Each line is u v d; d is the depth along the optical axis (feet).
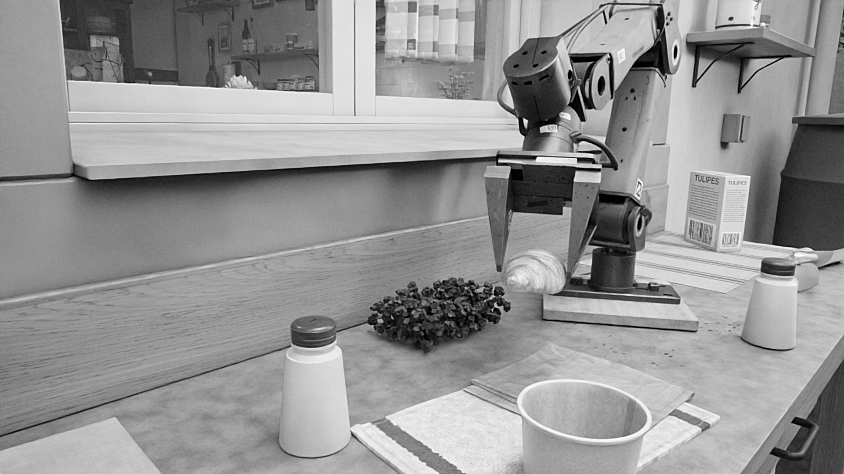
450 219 3.080
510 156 2.075
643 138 2.870
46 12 1.671
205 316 2.124
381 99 4.005
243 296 2.224
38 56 1.673
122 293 1.902
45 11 1.669
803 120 6.668
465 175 3.116
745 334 2.571
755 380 2.196
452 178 3.044
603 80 2.398
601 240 2.935
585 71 2.327
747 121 5.991
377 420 1.826
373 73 3.921
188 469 1.581
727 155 6.278
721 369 2.287
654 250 4.325
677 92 5.075
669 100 4.880
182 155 2.077
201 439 1.726
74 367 1.831
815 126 6.568
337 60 3.696
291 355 1.648
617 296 2.924
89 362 1.860
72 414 1.851
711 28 5.424
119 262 1.914
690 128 5.410
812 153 6.555
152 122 2.864
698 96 5.437
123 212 1.900
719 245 4.293
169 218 2.011
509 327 2.694
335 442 1.664
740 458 1.686
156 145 2.318
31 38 1.655
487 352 2.404
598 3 4.702
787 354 2.448
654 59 2.908
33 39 1.658
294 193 2.360
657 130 4.795
